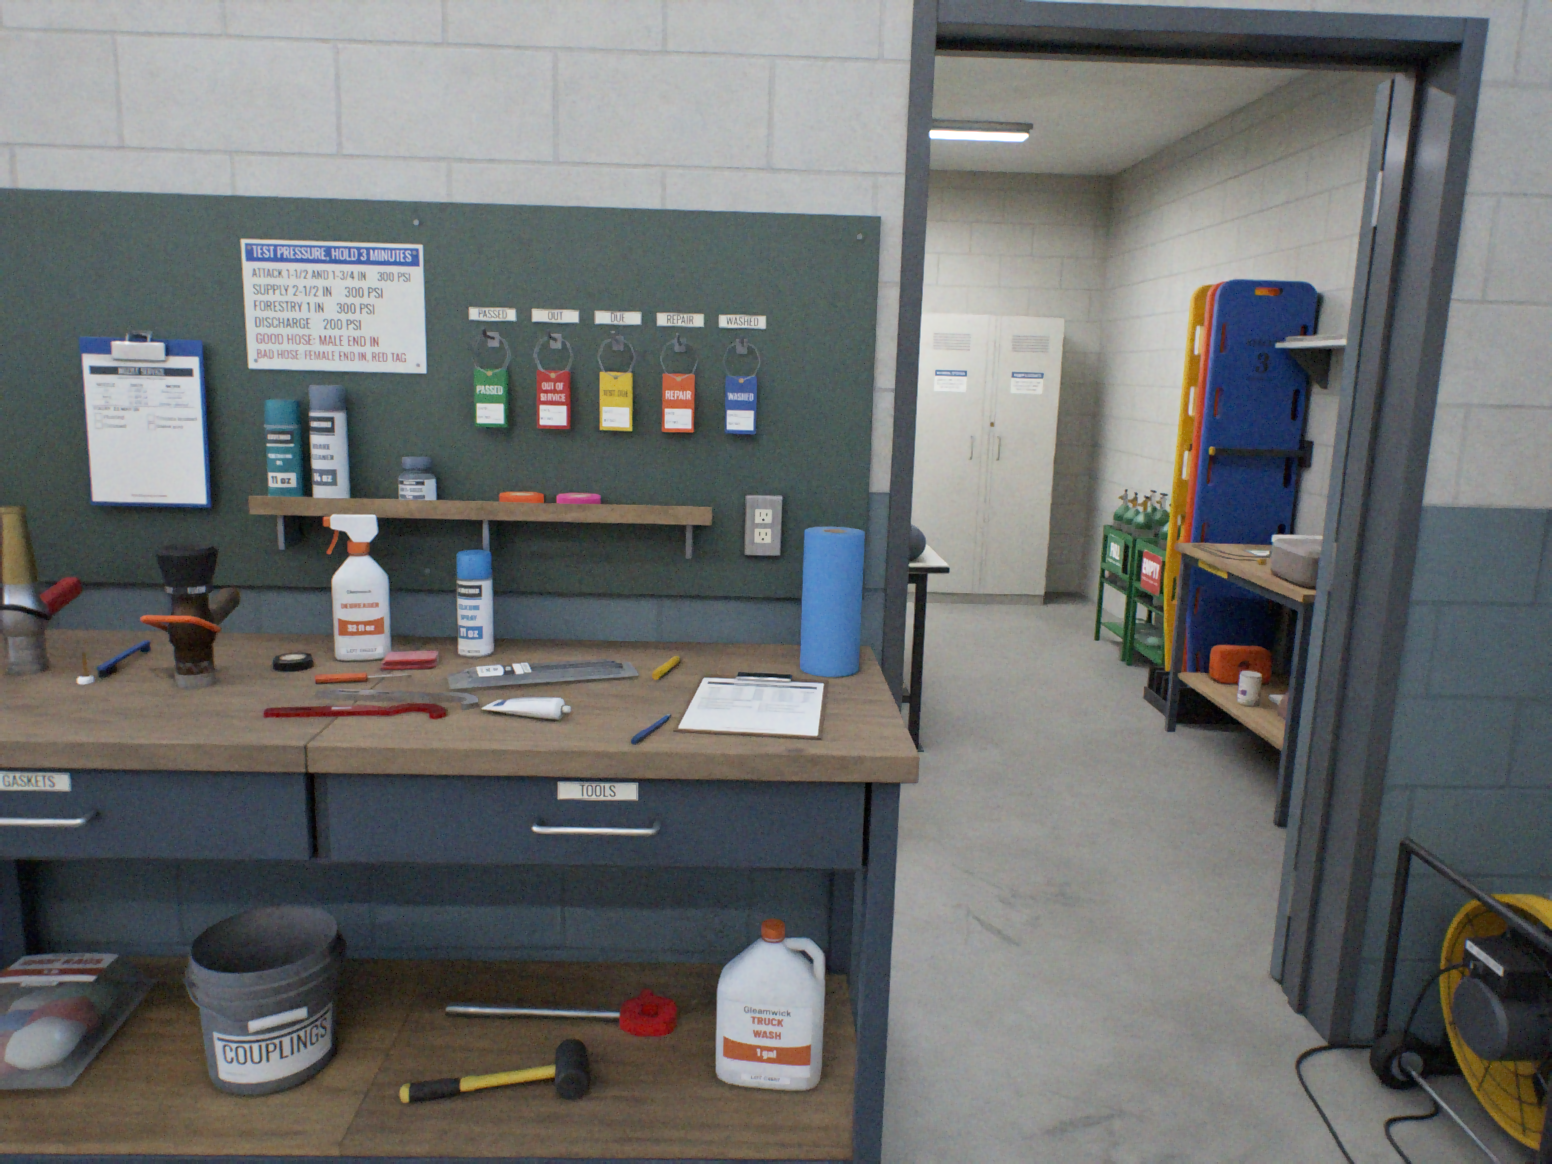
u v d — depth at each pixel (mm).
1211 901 3077
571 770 1590
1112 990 2615
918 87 2033
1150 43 2101
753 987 1883
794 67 2029
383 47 2005
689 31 2013
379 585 1995
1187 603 4452
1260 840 3498
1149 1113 2180
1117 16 2018
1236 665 4357
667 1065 1973
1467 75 2052
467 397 2104
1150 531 5580
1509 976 1966
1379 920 2379
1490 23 2044
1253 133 5039
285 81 2012
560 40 2010
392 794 1621
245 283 2053
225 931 1973
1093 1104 2202
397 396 2100
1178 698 4527
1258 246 4964
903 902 3021
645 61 2021
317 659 2015
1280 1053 2387
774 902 2337
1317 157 4465
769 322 2092
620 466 2135
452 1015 2096
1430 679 2280
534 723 1691
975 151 6340
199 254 2044
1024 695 5018
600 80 2025
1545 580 2246
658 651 2140
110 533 2136
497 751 1582
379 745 1578
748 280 2076
